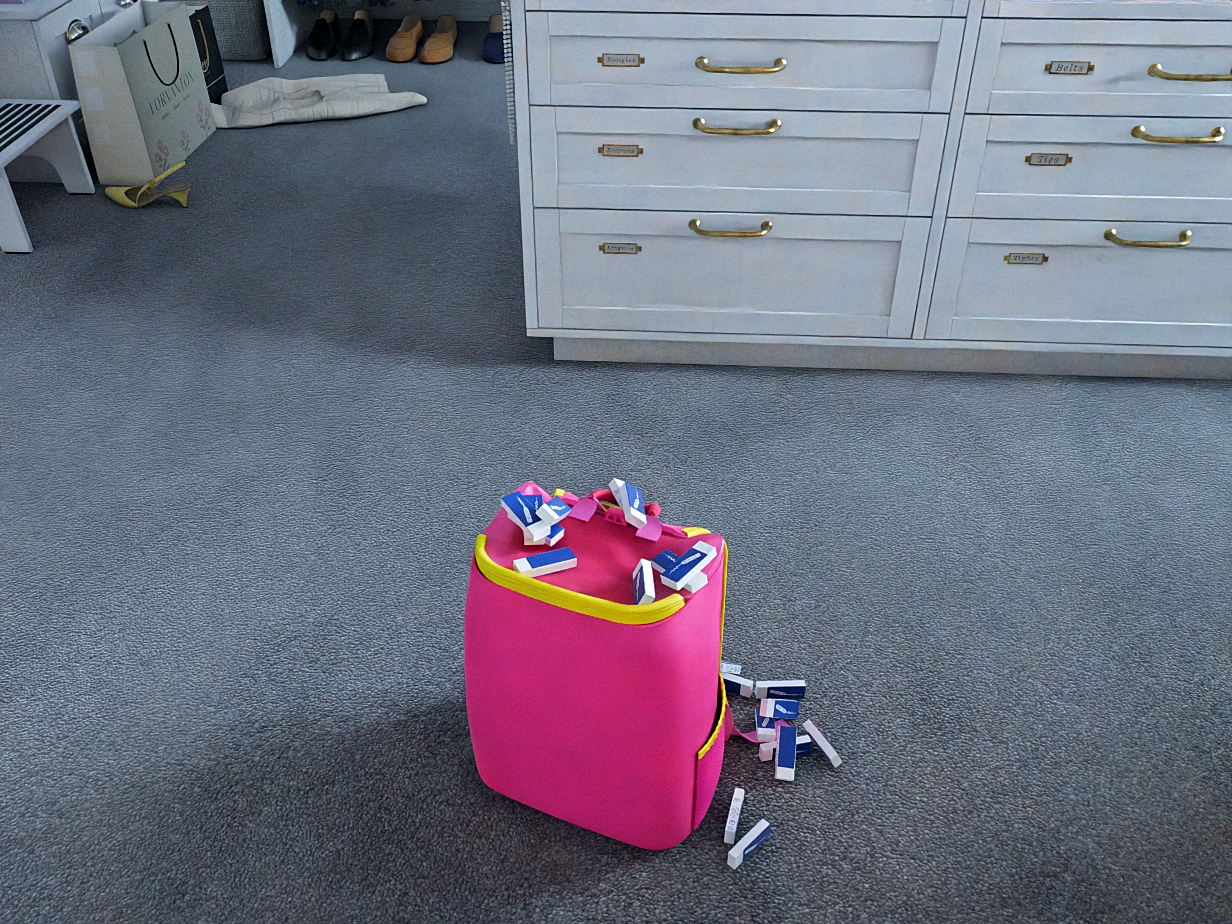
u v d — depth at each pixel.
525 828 1.424
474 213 2.897
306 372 2.285
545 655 1.268
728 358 2.300
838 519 1.914
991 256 2.096
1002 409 2.181
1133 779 1.486
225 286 2.578
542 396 2.216
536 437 2.105
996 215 2.045
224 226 2.832
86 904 1.341
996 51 1.884
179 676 1.629
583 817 1.399
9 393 2.221
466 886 1.359
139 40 2.930
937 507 1.940
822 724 1.559
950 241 2.077
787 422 2.145
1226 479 2.004
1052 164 1.991
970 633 1.699
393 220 2.862
